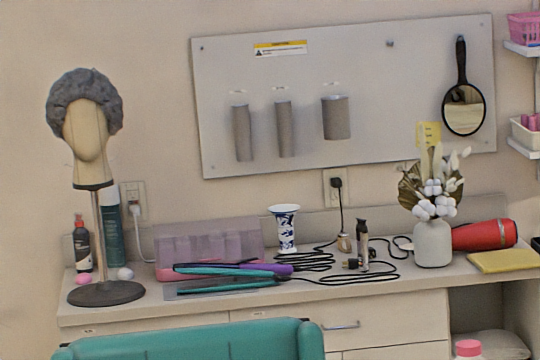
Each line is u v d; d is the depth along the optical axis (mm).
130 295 3757
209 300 3718
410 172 3870
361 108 4125
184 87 4057
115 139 4071
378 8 4070
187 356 2600
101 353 2584
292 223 4089
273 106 4090
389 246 4098
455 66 4129
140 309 3699
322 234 4209
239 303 3730
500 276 3806
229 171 4123
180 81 4051
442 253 3846
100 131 3637
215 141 4095
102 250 3776
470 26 4103
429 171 3868
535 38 4010
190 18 4008
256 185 4161
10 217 4091
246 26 4035
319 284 3789
